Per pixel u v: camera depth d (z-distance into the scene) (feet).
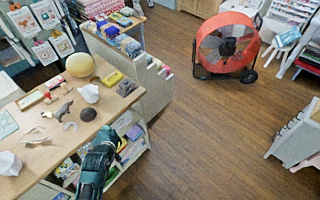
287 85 7.251
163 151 5.657
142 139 5.092
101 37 4.553
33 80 7.537
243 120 6.300
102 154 1.773
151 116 6.239
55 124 2.986
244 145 5.752
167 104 6.739
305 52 6.489
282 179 5.134
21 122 3.015
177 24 9.994
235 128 6.116
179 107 6.653
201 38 6.151
